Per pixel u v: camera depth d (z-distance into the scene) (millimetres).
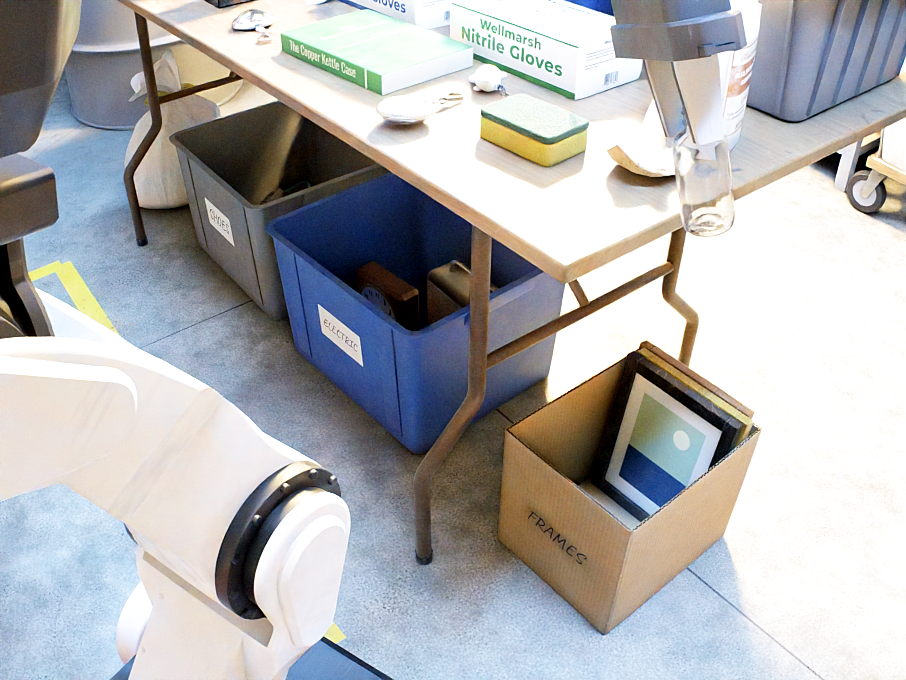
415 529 1310
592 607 1243
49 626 1222
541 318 1575
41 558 1325
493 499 1466
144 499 530
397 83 939
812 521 1424
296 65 1009
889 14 927
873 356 1781
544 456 1349
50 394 391
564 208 744
